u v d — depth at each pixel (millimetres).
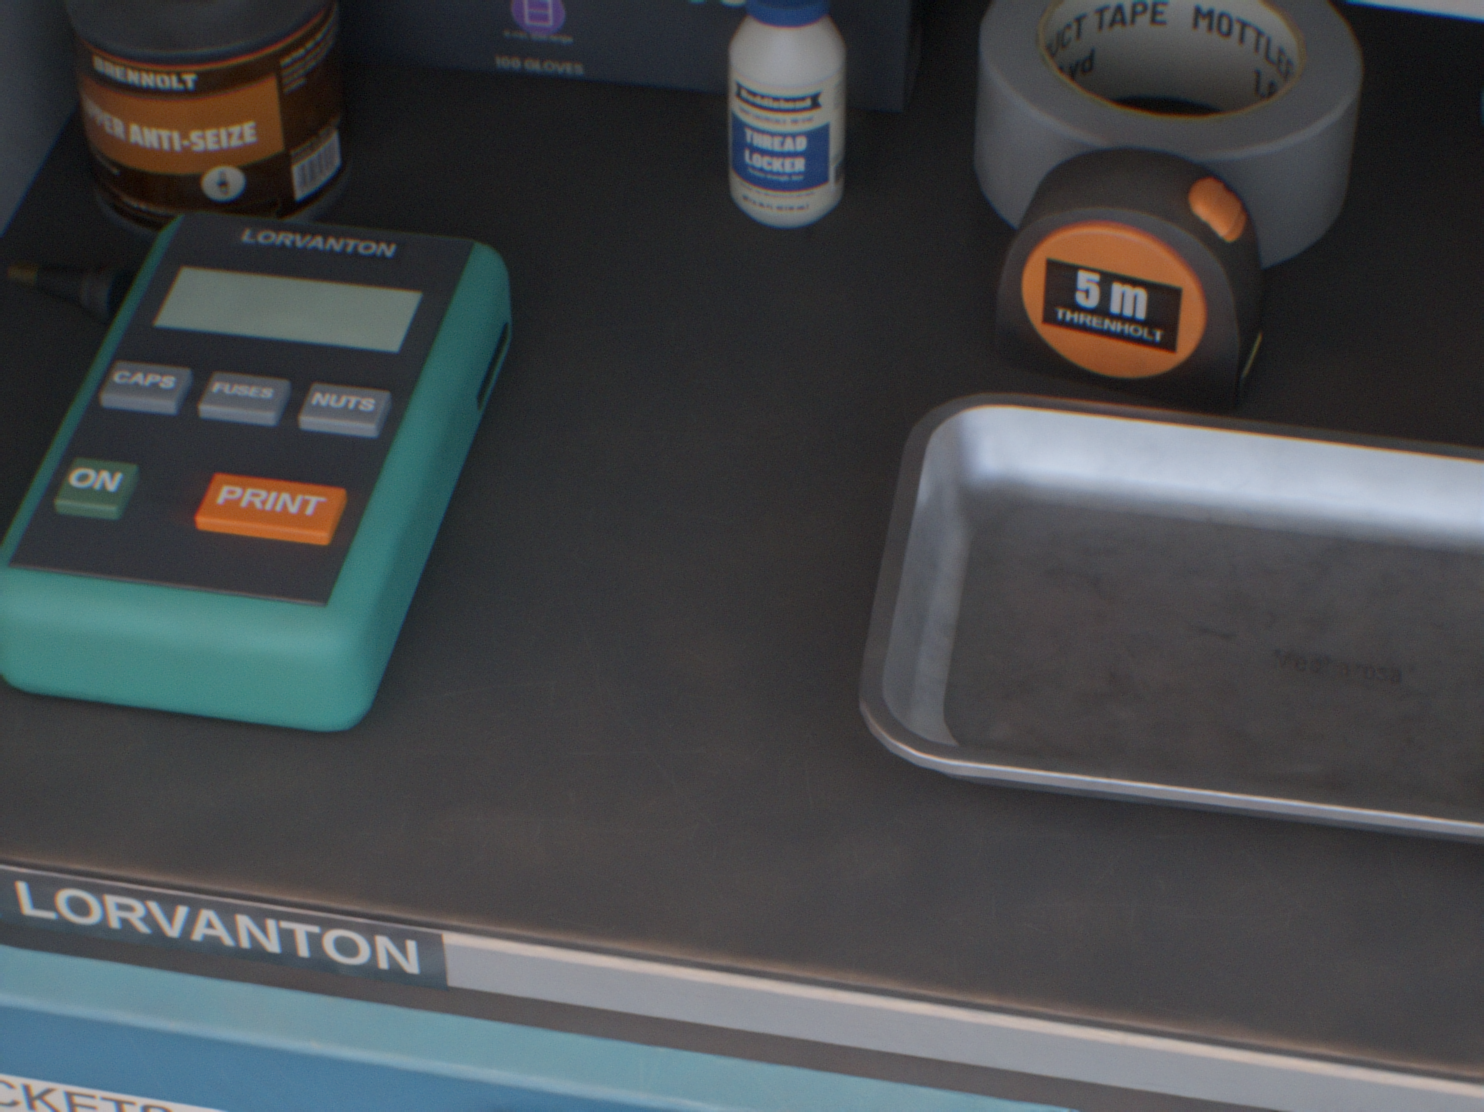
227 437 899
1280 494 926
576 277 1011
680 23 1052
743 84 987
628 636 913
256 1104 884
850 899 854
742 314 999
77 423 904
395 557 885
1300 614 904
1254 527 926
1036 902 853
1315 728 877
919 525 901
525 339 992
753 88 985
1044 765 839
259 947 866
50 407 974
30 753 885
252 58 972
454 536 938
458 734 890
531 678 903
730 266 1014
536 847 864
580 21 1057
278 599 860
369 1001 897
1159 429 922
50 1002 871
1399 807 831
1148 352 957
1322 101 992
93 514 879
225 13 969
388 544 882
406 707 896
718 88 1069
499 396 976
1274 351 991
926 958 842
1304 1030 828
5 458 960
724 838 867
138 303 936
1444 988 836
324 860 861
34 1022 876
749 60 982
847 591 924
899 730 846
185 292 938
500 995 899
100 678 880
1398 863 862
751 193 1015
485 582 926
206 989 873
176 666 871
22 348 991
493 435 965
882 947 844
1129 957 842
